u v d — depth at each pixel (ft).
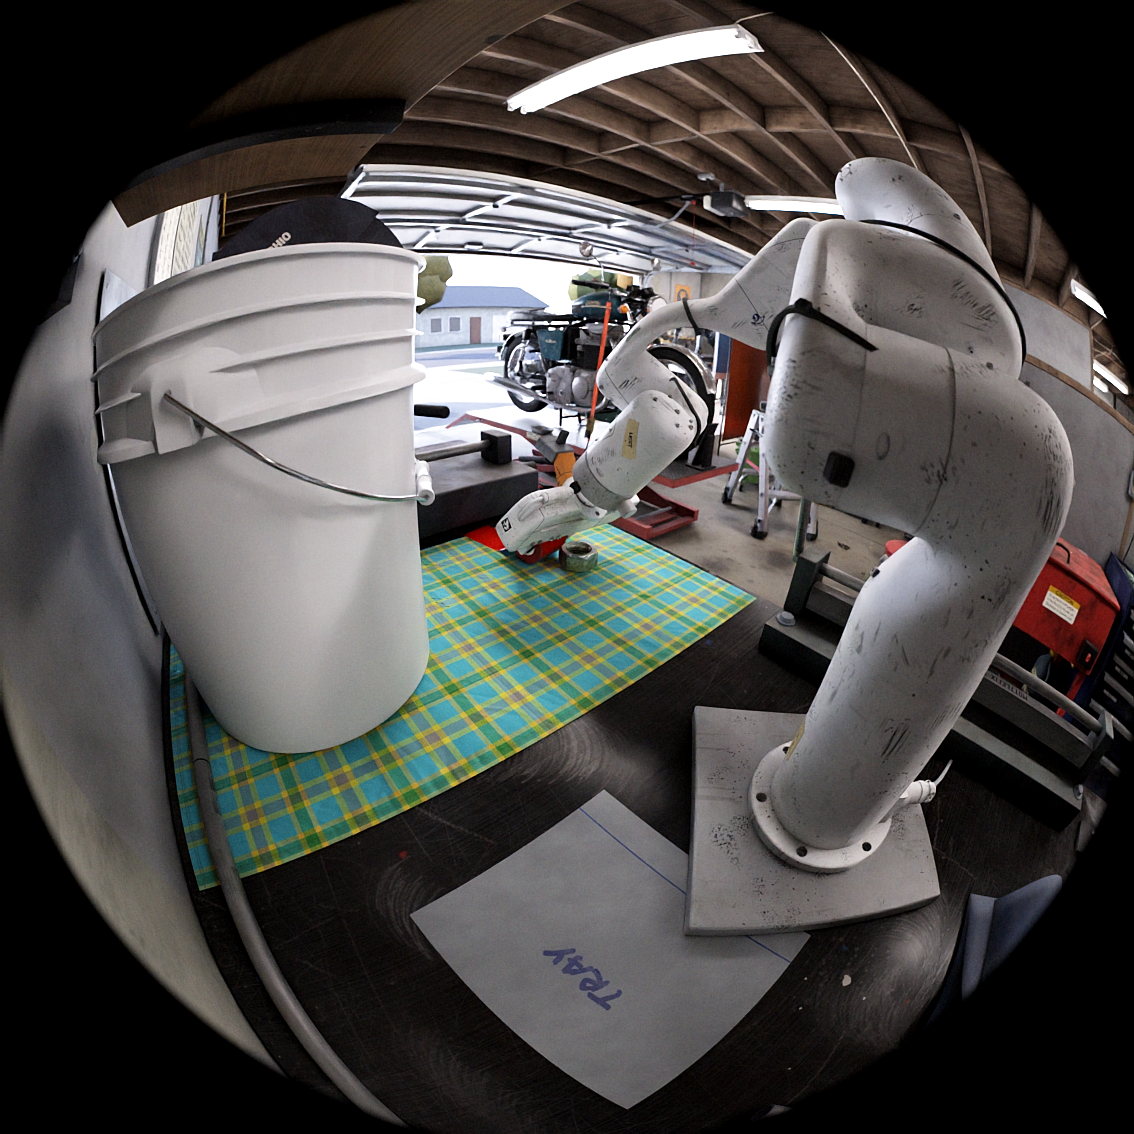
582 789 1.079
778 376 0.577
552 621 1.706
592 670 1.478
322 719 1.043
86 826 0.300
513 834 0.952
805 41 1.592
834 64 1.901
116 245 0.623
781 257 1.158
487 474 2.404
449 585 1.892
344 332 0.741
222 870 0.643
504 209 9.950
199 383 0.552
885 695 0.618
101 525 0.902
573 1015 0.554
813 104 3.132
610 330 8.601
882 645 0.618
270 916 0.628
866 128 3.135
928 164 3.535
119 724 0.693
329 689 1.023
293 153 0.674
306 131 0.496
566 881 0.846
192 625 0.798
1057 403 2.944
